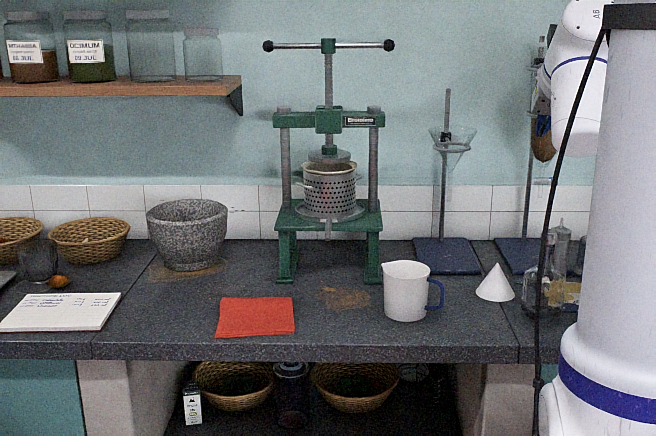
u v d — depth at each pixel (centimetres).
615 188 61.0
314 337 123.9
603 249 63.2
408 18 155.2
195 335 125.0
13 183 171.8
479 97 160.5
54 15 157.8
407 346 121.1
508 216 169.1
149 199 171.0
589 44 106.8
